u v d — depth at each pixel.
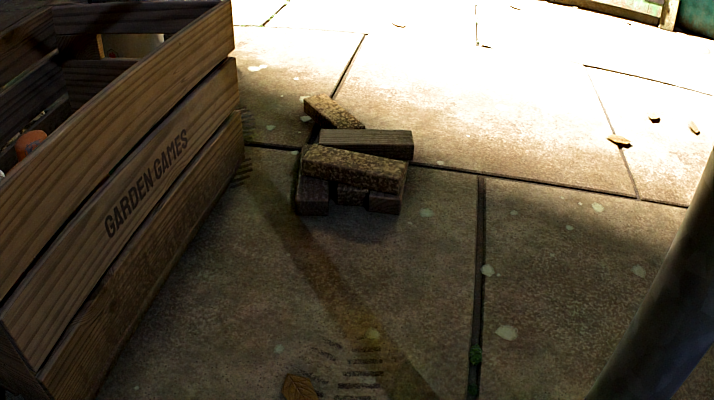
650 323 0.215
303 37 1.351
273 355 0.586
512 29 1.473
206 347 0.590
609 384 0.249
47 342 0.404
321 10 1.539
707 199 0.173
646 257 0.716
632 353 0.229
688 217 0.190
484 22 1.506
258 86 1.115
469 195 0.825
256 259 0.708
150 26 0.709
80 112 0.422
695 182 0.879
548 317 0.632
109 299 0.504
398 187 0.765
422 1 1.644
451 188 0.839
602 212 0.801
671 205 0.828
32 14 1.744
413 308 0.645
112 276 0.507
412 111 1.037
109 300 0.504
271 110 1.030
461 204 0.807
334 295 0.661
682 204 0.823
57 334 0.418
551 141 0.967
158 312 0.627
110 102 0.459
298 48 1.288
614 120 1.057
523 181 0.872
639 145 0.978
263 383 0.555
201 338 0.600
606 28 1.586
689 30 1.724
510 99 1.097
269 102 1.056
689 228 0.187
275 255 0.715
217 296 0.654
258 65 1.205
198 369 0.565
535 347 0.596
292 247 0.728
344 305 0.648
